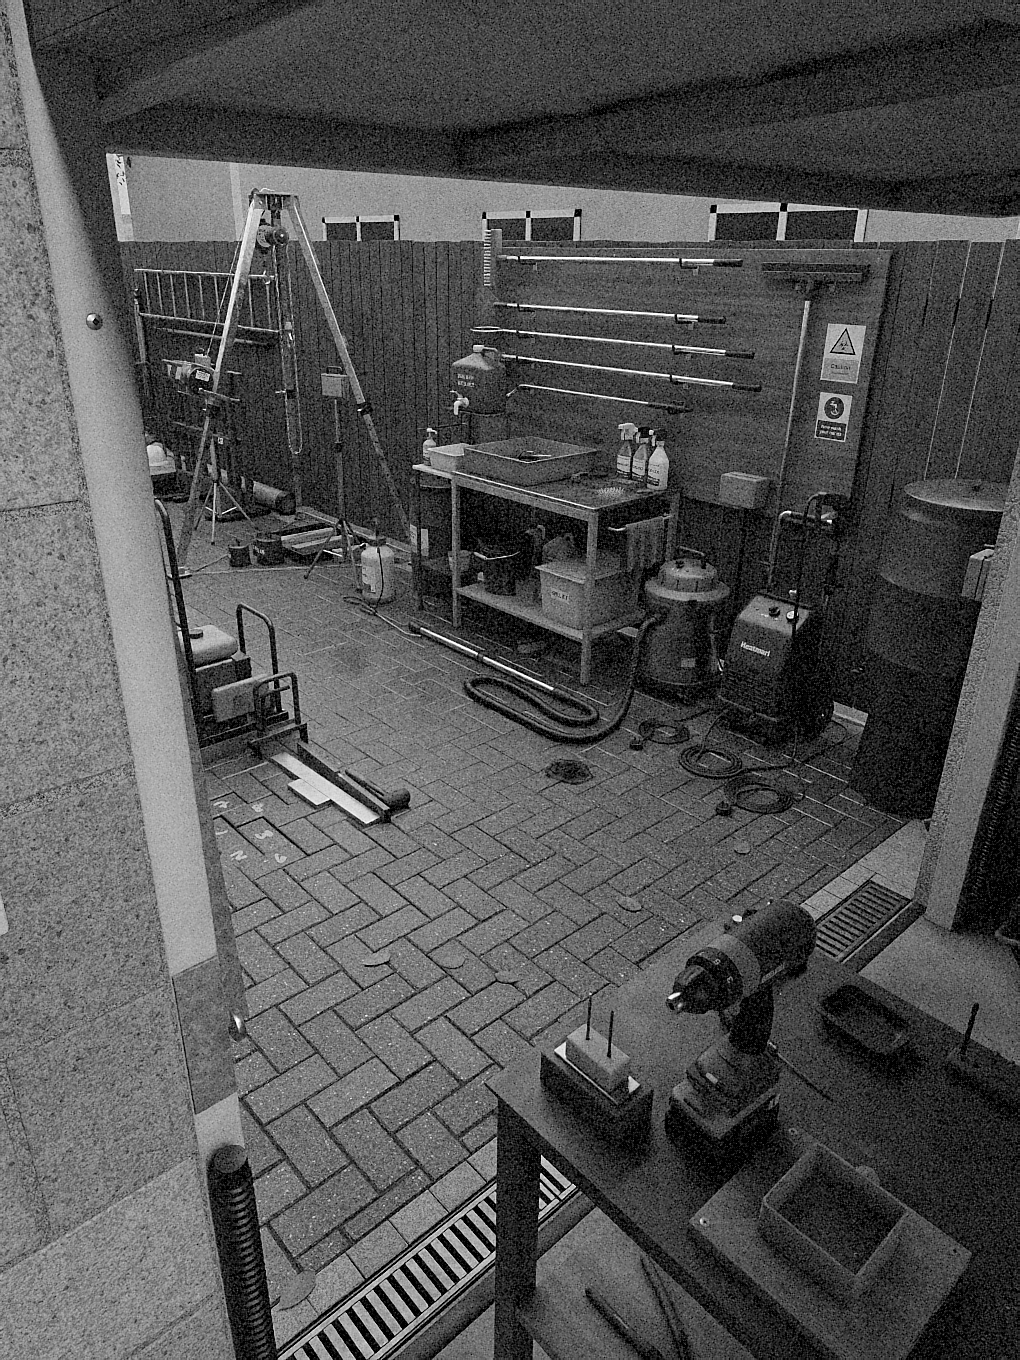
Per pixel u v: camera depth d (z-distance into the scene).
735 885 2.829
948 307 3.153
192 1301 1.025
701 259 3.693
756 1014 0.974
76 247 0.639
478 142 1.064
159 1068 0.891
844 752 3.597
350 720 3.794
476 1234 1.910
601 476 4.334
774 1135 1.008
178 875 0.852
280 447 6.793
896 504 3.466
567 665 4.311
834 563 3.404
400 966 2.494
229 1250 1.000
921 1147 1.017
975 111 1.015
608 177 1.252
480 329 4.893
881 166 1.480
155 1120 0.908
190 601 5.055
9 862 0.731
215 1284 1.042
